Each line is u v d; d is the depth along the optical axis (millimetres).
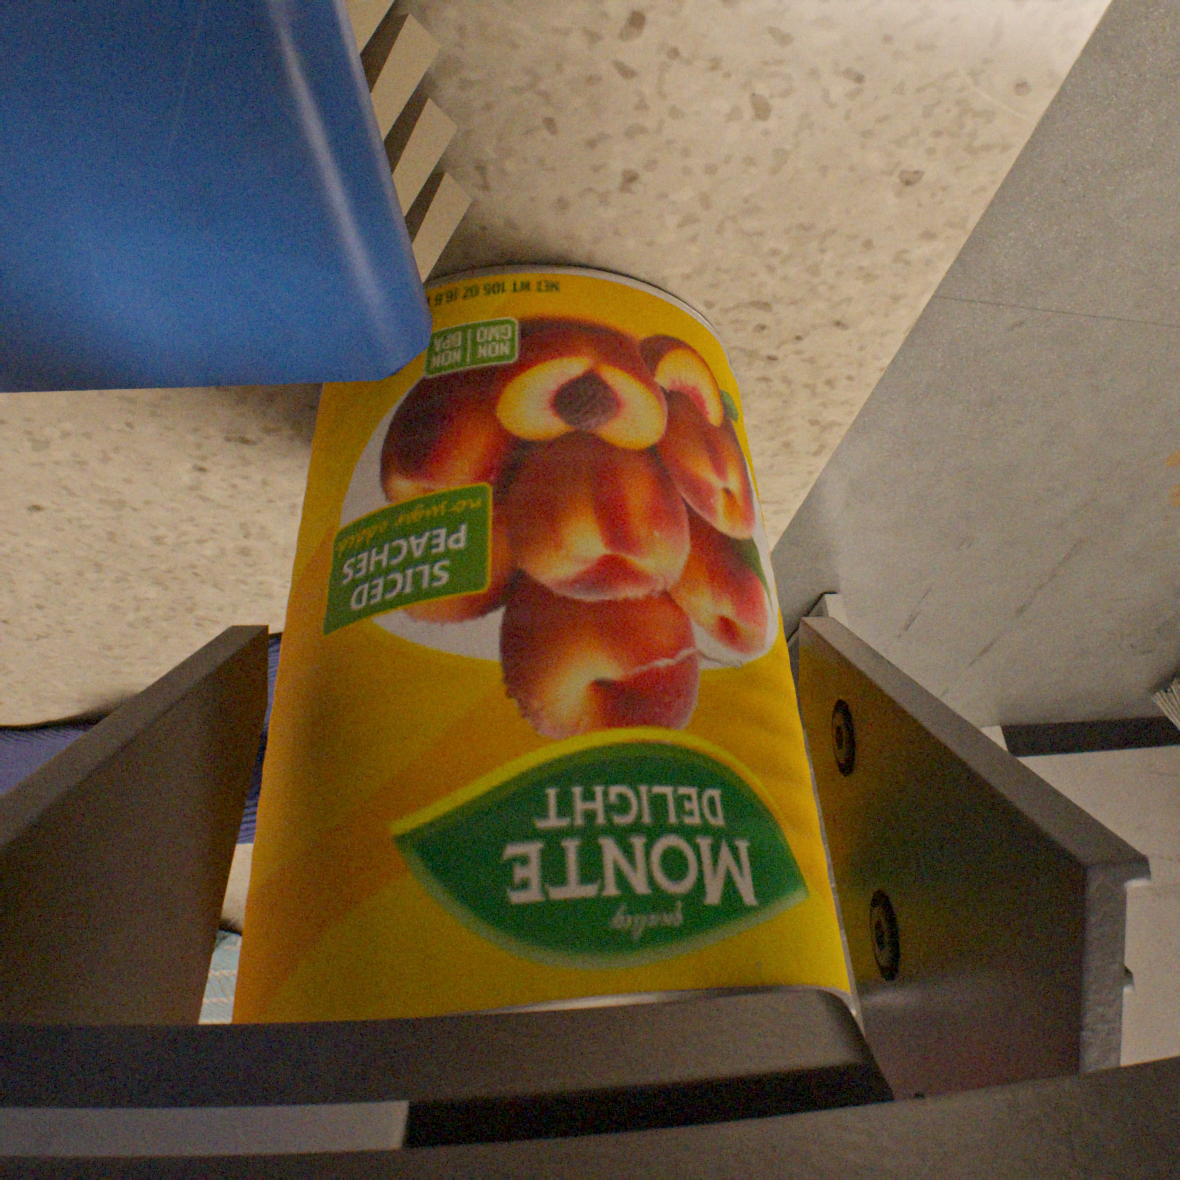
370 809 104
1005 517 2112
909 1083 85
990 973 71
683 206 152
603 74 133
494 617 116
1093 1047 59
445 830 100
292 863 105
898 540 2121
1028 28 136
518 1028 51
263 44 81
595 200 149
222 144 88
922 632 2501
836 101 142
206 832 95
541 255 156
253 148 89
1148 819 3080
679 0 127
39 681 240
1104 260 1544
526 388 139
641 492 133
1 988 56
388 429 139
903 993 88
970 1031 74
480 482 129
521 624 115
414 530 126
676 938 97
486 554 122
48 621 218
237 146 88
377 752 108
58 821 64
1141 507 2170
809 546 2086
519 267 155
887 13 132
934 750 84
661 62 133
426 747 106
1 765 267
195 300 102
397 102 111
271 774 118
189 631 229
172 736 87
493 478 129
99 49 80
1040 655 2740
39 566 201
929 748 85
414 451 134
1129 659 2875
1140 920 2838
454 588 119
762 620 136
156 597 216
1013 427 1858
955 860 79
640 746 109
